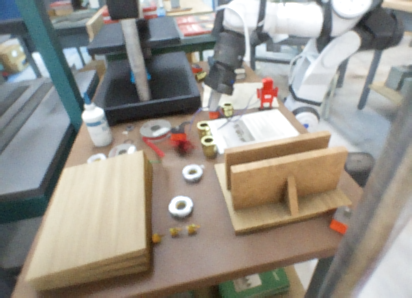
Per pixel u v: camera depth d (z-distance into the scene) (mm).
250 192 507
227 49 652
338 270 305
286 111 874
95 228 469
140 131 799
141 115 863
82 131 861
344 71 2589
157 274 451
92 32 1206
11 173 834
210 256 472
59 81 973
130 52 747
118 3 652
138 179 562
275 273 903
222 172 629
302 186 530
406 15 1694
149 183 606
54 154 907
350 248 274
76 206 519
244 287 872
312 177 519
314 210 519
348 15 545
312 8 591
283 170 489
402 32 879
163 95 872
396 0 1768
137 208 496
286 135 747
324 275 652
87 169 611
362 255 263
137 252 429
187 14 1815
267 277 894
